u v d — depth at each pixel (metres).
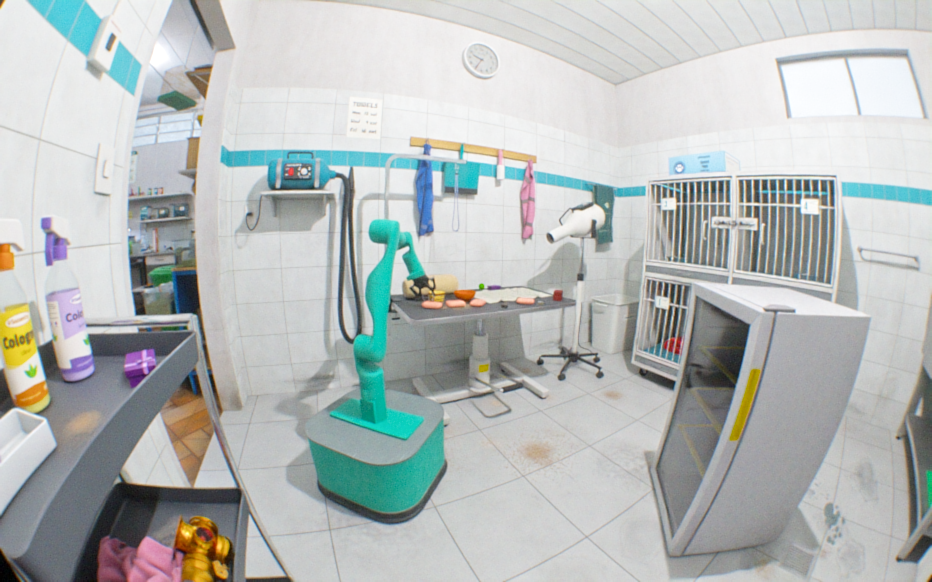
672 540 0.674
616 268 2.936
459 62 1.947
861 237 0.960
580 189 2.583
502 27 1.912
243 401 1.491
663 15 1.437
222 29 0.940
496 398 1.858
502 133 2.172
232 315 1.518
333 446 0.904
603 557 0.720
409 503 0.915
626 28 1.702
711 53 1.685
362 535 0.816
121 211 0.484
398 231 1.102
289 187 1.467
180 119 2.826
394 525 0.883
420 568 0.711
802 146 1.258
